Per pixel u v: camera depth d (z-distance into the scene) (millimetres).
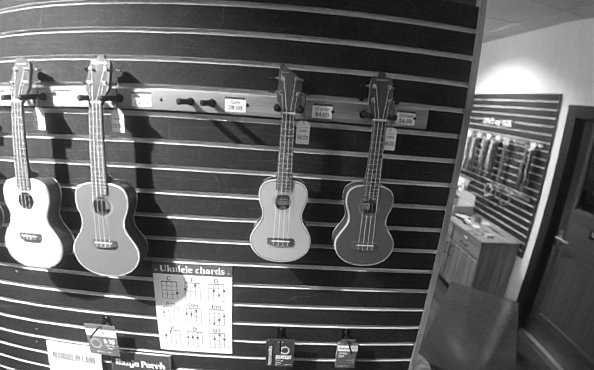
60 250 861
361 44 866
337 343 1065
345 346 1052
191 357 1111
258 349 1112
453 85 893
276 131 907
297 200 860
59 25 794
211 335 1082
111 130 882
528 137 2956
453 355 1973
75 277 1004
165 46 829
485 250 2998
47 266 870
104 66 772
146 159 910
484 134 3546
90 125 781
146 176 924
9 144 874
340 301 1072
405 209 991
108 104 842
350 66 868
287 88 804
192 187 940
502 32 3179
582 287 2316
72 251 928
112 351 1032
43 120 805
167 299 1035
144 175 923
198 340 1086
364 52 859
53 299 1025
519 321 2909
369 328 1109
